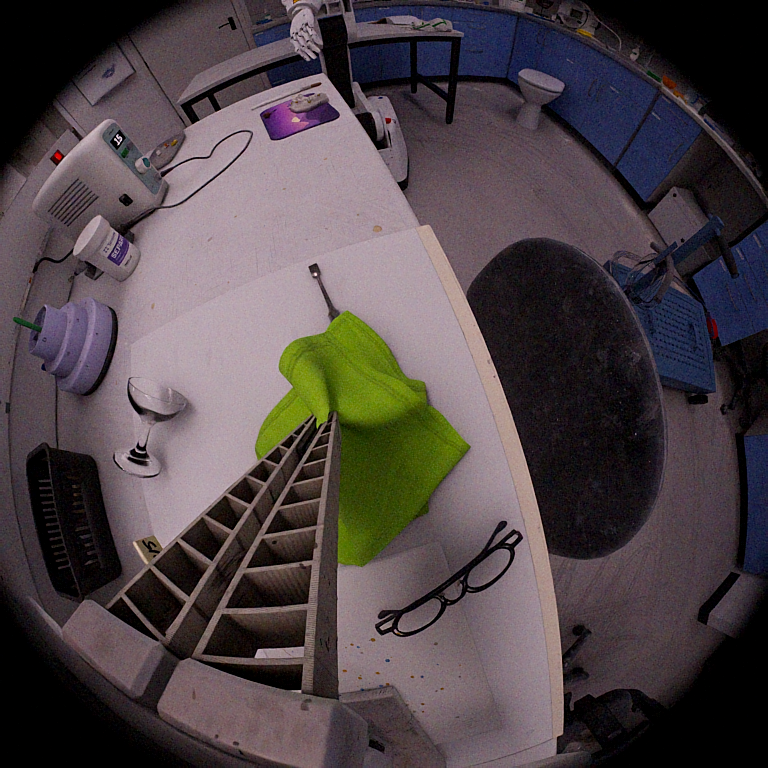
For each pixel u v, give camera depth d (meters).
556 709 0.144
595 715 0.273
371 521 0.160
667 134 0.621
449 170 1.313
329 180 0.298
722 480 0.827
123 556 0.224
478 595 0.195
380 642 0.191
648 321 0.885
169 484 0.233
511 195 1.252
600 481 0.231
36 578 0.126
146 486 0.235
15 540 0.117
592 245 1.163
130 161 0.228
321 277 0.262
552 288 0.266
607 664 0.708
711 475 0.852
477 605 0.193
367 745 0.130
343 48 0.621
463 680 0.174
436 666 0.181
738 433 0.832
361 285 0.256
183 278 0.288
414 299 0.250
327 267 0.263
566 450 0.295
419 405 0.144
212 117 0.400
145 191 0.282
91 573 0.166
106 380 0.272
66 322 0.212
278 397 0.242
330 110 0.339
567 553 0.258
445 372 0.235
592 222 1.194
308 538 0.054
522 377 0.386
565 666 0.662
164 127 1.488
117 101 0.889
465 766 0.129
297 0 0.213
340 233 0.278
